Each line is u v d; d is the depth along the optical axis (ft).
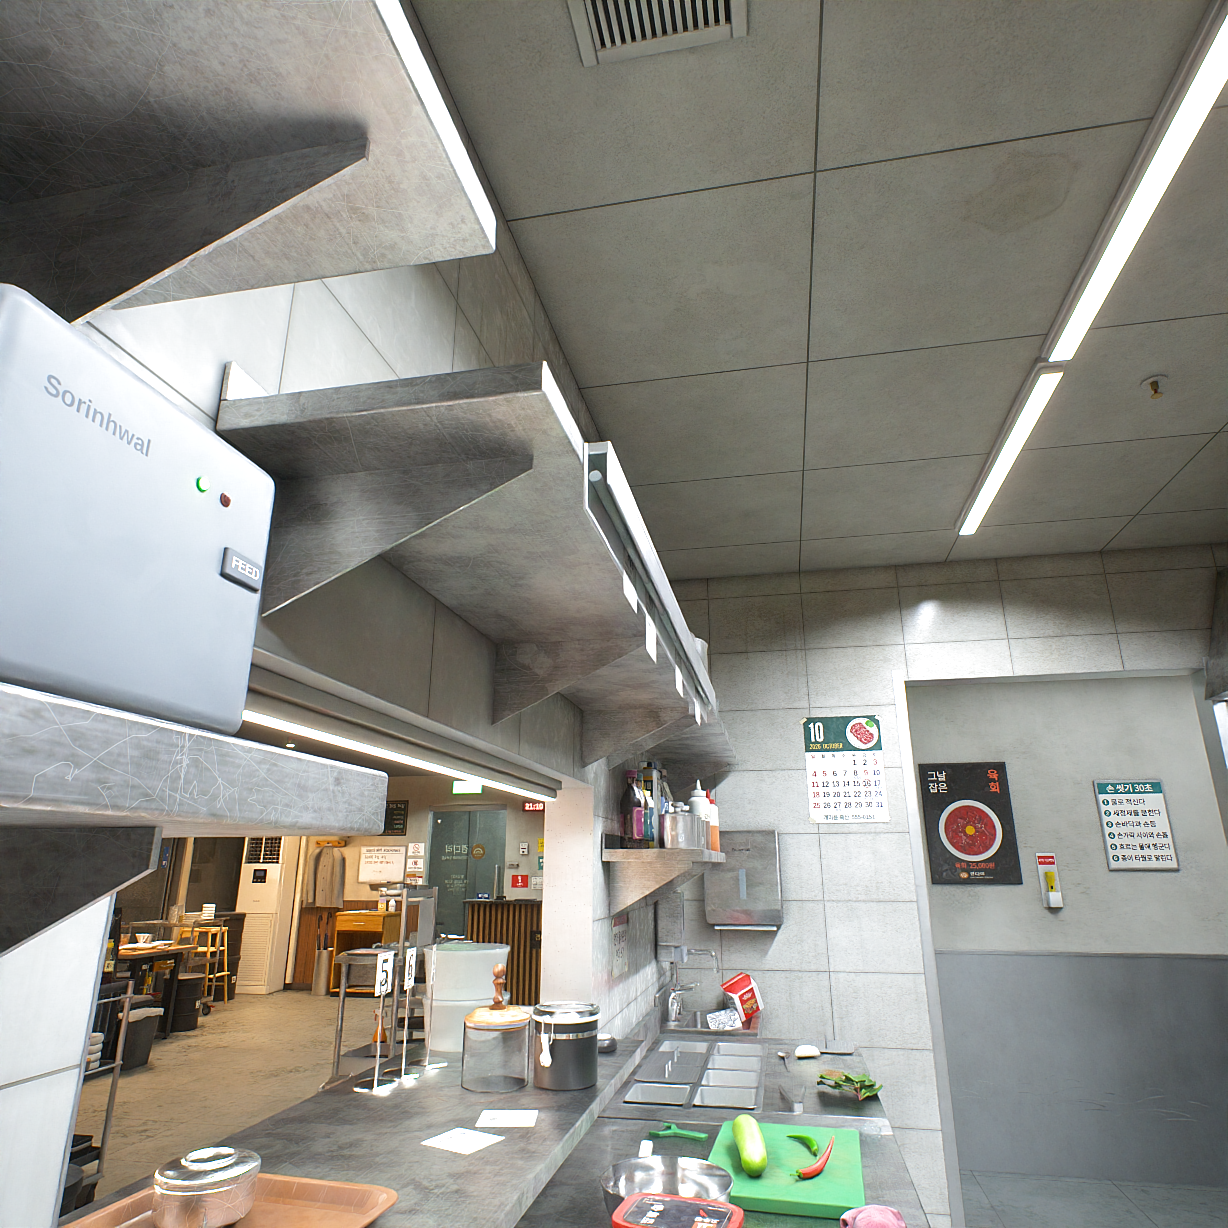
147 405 0.959
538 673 4.434
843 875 10.189
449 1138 3.824
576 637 4.398
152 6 1.269
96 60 1.353
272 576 2.501
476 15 3.979
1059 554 10.844
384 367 3.403
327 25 1.298
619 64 4.223
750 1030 8.720
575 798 6.661
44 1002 1.683
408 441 2.371
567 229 5.316
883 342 6.467
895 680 10.771
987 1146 12.597
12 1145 1.596
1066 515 9.661
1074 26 4.035
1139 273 5.718
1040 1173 12.364
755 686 11.127
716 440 7.949
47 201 1.623
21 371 0.798
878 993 9.722
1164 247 5.478
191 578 1.014
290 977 31.039
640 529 3.022
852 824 10.348
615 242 5.427
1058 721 14.223
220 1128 14.599
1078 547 10.631
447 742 4.099
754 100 4.423
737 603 11.534
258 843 31.887
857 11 3.963
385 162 1.550
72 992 1.749
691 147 4.711
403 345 3.600
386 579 3.302
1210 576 10.383
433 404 2.185
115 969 19.227
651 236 5.376
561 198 5.069
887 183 4.961
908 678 10.752
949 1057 13.048
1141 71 4.264
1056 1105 12.578
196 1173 2.810
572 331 6.328
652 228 5.308
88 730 0.732
